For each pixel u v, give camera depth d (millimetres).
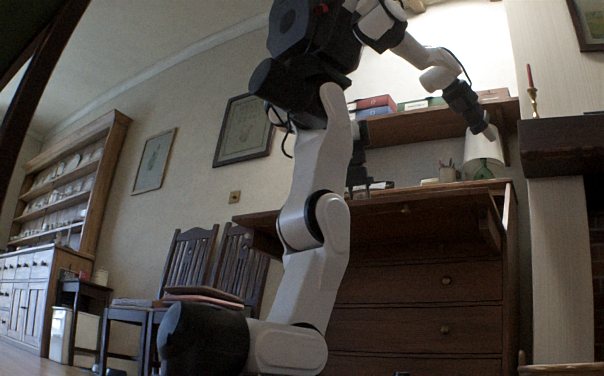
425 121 2177
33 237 3729
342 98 1197
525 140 1525
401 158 2402
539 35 1826
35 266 3009
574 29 1742
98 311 3121
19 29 460
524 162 1540
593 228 1890
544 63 1778
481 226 1280
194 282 2566
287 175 2669
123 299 2225
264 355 883
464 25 2515
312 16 1128
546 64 1773
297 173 1188
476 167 2142
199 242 2695
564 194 1601
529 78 1676
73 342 2634
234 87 3153
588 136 1439
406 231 1568
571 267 1521
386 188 2160
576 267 1514
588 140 1436
